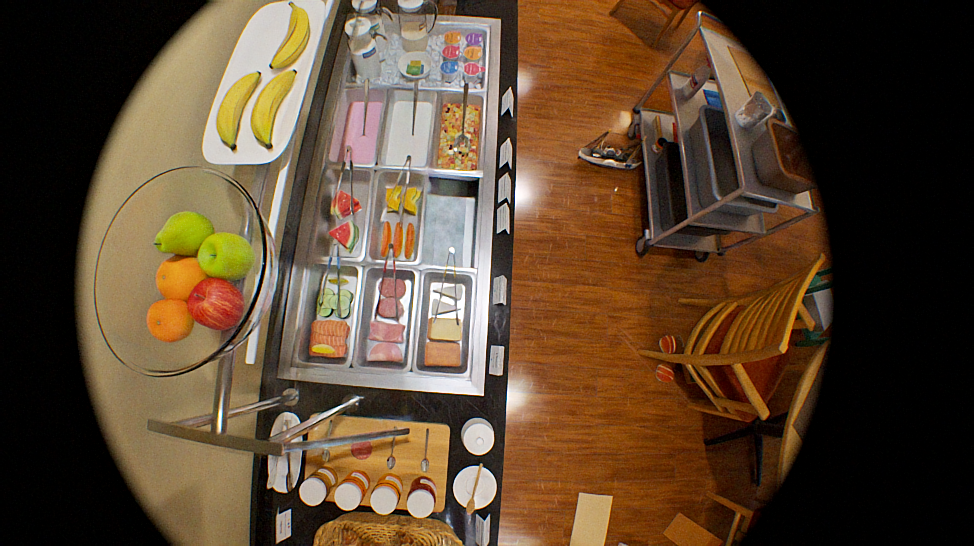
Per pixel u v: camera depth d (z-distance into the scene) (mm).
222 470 717
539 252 1956
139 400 486
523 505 1706
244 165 747
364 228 1035
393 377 945
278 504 877
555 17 2292
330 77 1125
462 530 874
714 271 1952
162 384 542
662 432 1779
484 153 1089
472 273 1014
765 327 1085
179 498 564
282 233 964
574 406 1803
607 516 1691
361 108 1179
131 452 454
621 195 2030
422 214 1046
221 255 432
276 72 567
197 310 417
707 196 1404
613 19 2308
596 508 1703
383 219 1107
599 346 1863
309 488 779
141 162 458
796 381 1831
